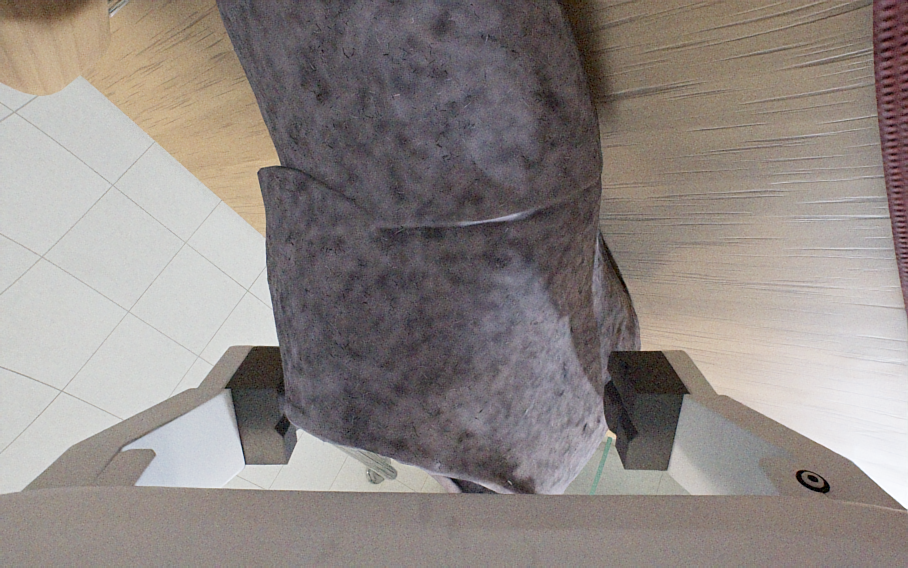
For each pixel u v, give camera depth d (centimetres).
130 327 87.6
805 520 5.6
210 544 5.3
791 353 11.5
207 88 13.8
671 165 8.8
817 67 6.4
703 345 13.0
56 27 8.7
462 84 6.2
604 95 8.2
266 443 9.7
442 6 5.7
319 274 7.8
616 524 5.5
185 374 94.7
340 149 7.1
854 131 6.9
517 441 9.4
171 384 92.9
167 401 8.8
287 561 5.1
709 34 6.7
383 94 6.3
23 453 78.4
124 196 86.1
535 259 7.7
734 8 6.3
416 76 6.1
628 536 5.4
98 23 9.7
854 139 6.9
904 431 12.1
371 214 7.4
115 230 85.3
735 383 13.8
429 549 5.3
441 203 7.1
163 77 14.4
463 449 8.7
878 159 7.0
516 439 9.3
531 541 5.3
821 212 8.1
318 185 7.6
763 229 9.0
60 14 8.6
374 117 6.6
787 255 9.2
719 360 13.2
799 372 12.0
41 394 79.1
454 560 5.1
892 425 12.1
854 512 5.8
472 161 6.8
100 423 84.8
